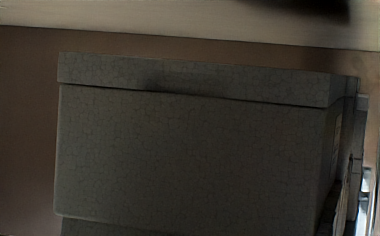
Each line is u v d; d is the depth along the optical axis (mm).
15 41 3170
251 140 565
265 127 561
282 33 2012
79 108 605
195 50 2918
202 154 577
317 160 553
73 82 605
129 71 589
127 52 3009
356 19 1300
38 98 3149
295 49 2794
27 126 3173
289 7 1184
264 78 558
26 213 3199
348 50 2732
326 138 595
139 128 591
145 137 590
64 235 629
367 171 2139
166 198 588
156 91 595
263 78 558
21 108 3178
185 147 581
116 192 600
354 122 1317
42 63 3134
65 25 2705
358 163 1405
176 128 582
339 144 961
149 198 592
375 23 1350
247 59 2855
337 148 894
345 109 956
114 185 601
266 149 562
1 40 3192
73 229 625
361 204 1662
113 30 2829
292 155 556
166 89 593
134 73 588
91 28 2801
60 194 616
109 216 604
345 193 1159
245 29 1973
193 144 579
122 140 596
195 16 1608
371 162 2728
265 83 558
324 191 692
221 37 2648
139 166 593
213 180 576
